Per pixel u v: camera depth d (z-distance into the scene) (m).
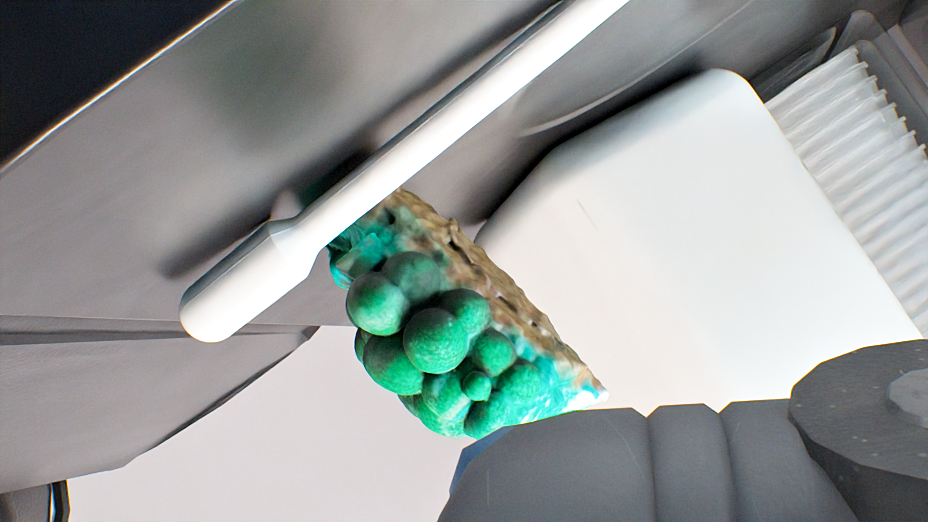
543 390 0.243
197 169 0.202
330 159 0.239
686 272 0.336
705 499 0.087
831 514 0.085
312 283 0.324
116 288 0.232
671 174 0.344
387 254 0.248
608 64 0.302
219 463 0.580
